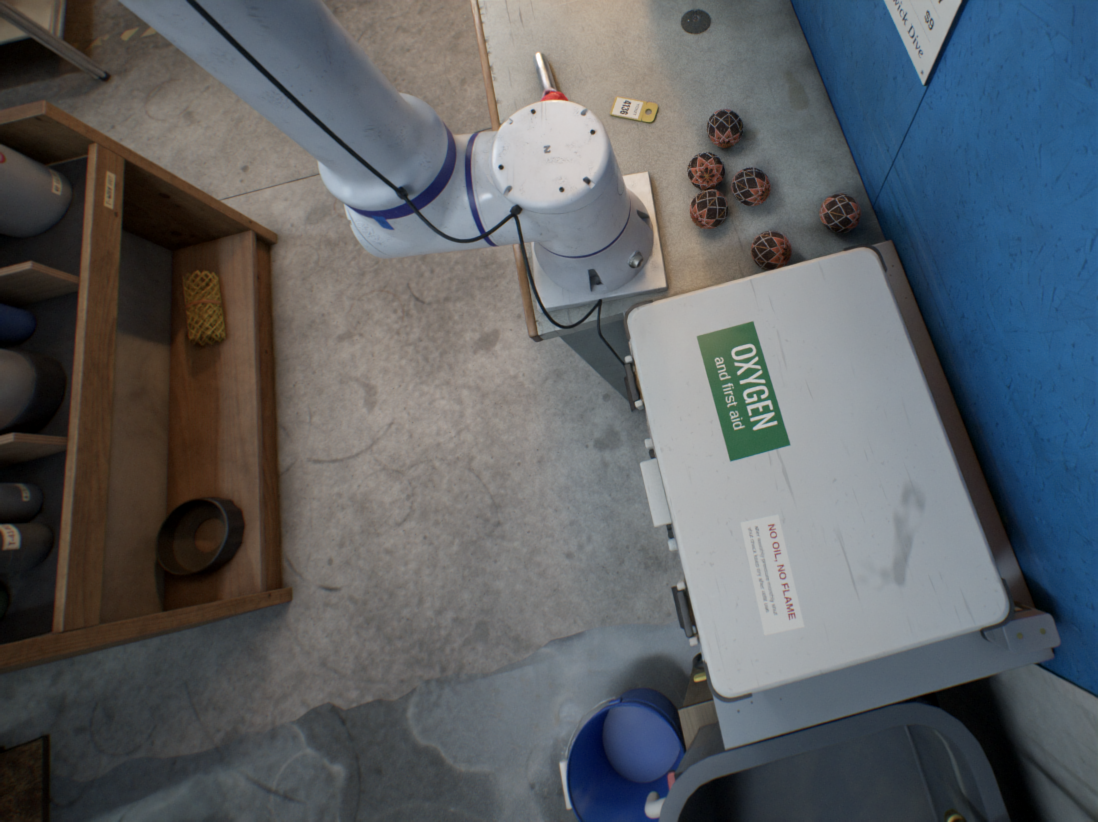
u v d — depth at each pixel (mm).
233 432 1851
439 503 1864
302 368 2026
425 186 748
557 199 778
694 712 1278
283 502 1895
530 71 1209
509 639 1736
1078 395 622
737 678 684
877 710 943
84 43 2520
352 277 2116
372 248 849
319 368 2022
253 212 2222
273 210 2219
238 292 1995
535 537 1816
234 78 542
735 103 1156
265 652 1768
